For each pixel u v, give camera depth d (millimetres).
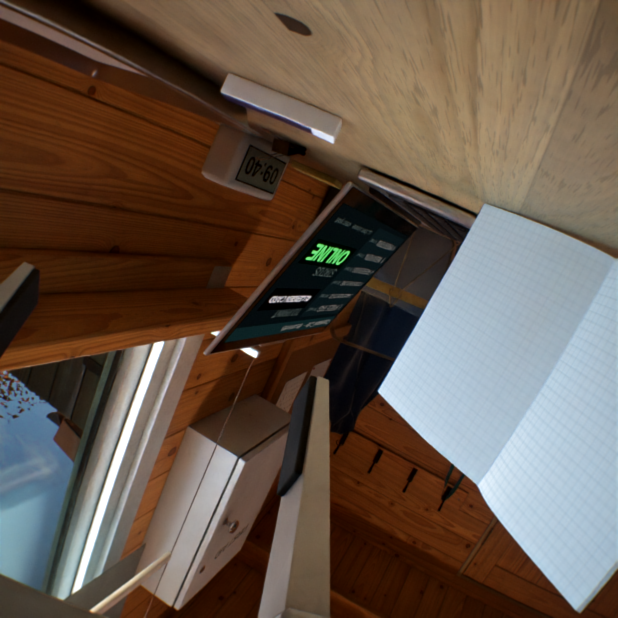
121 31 244
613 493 203
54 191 528
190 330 710
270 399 1579
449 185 342
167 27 214
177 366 937
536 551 225
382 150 325
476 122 166
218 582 2020
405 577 2292
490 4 84
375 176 456
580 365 250
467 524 2266
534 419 266
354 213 521
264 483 1392
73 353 503
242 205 922
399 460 2332
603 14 67
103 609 796
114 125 561
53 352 474
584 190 180
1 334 128
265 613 113
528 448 259
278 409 1458
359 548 2374
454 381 317
